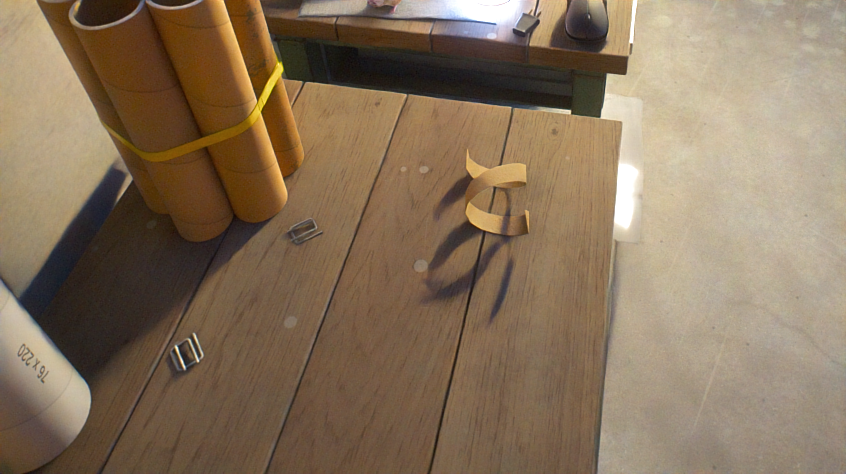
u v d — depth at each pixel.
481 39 1.048
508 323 0.750
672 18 2.287
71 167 0.894
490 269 0.792
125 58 0.645
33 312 0.862
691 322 1.592
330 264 0.798
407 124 0.936
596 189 0.865
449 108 0.955
